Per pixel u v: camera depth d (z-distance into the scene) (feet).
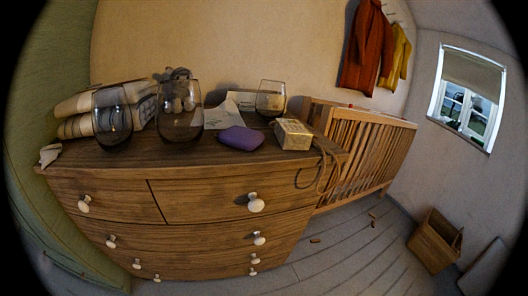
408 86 3.456
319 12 1.794
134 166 0.617
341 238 3.125
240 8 1.497
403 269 1.955
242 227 1.230
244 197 1.049
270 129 1.350
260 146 1.029
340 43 2.178
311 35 1.982
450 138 2.322
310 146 1.136
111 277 0.853
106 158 0.596
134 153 0.715
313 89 2.476
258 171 0.875
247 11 1.549
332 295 1.821
